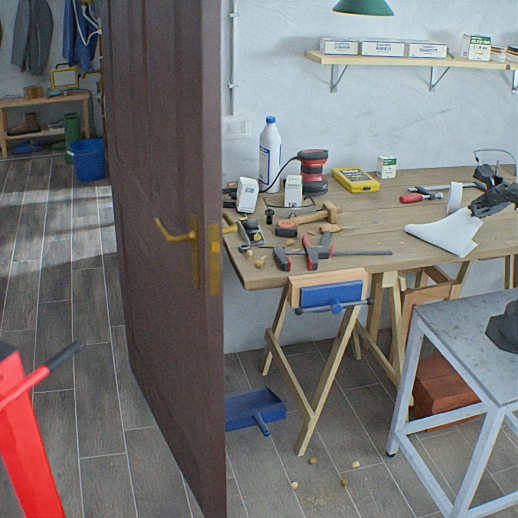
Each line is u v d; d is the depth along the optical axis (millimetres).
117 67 1748
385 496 1924
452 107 2363
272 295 2557
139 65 1512
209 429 1546
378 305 2562
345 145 2322
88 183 4372
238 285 2490
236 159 2235
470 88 2344
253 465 2060
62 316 2851
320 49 2078
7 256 3368
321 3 2039
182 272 1484
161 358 1909
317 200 2090
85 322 2814
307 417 2027
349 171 2263
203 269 1326
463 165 2507
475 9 2186
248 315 2570
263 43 2054
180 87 1262
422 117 2348
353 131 2302
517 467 2003
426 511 1855
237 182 2224
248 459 2085
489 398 1457
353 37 2126
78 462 2035
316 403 2012
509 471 1989
